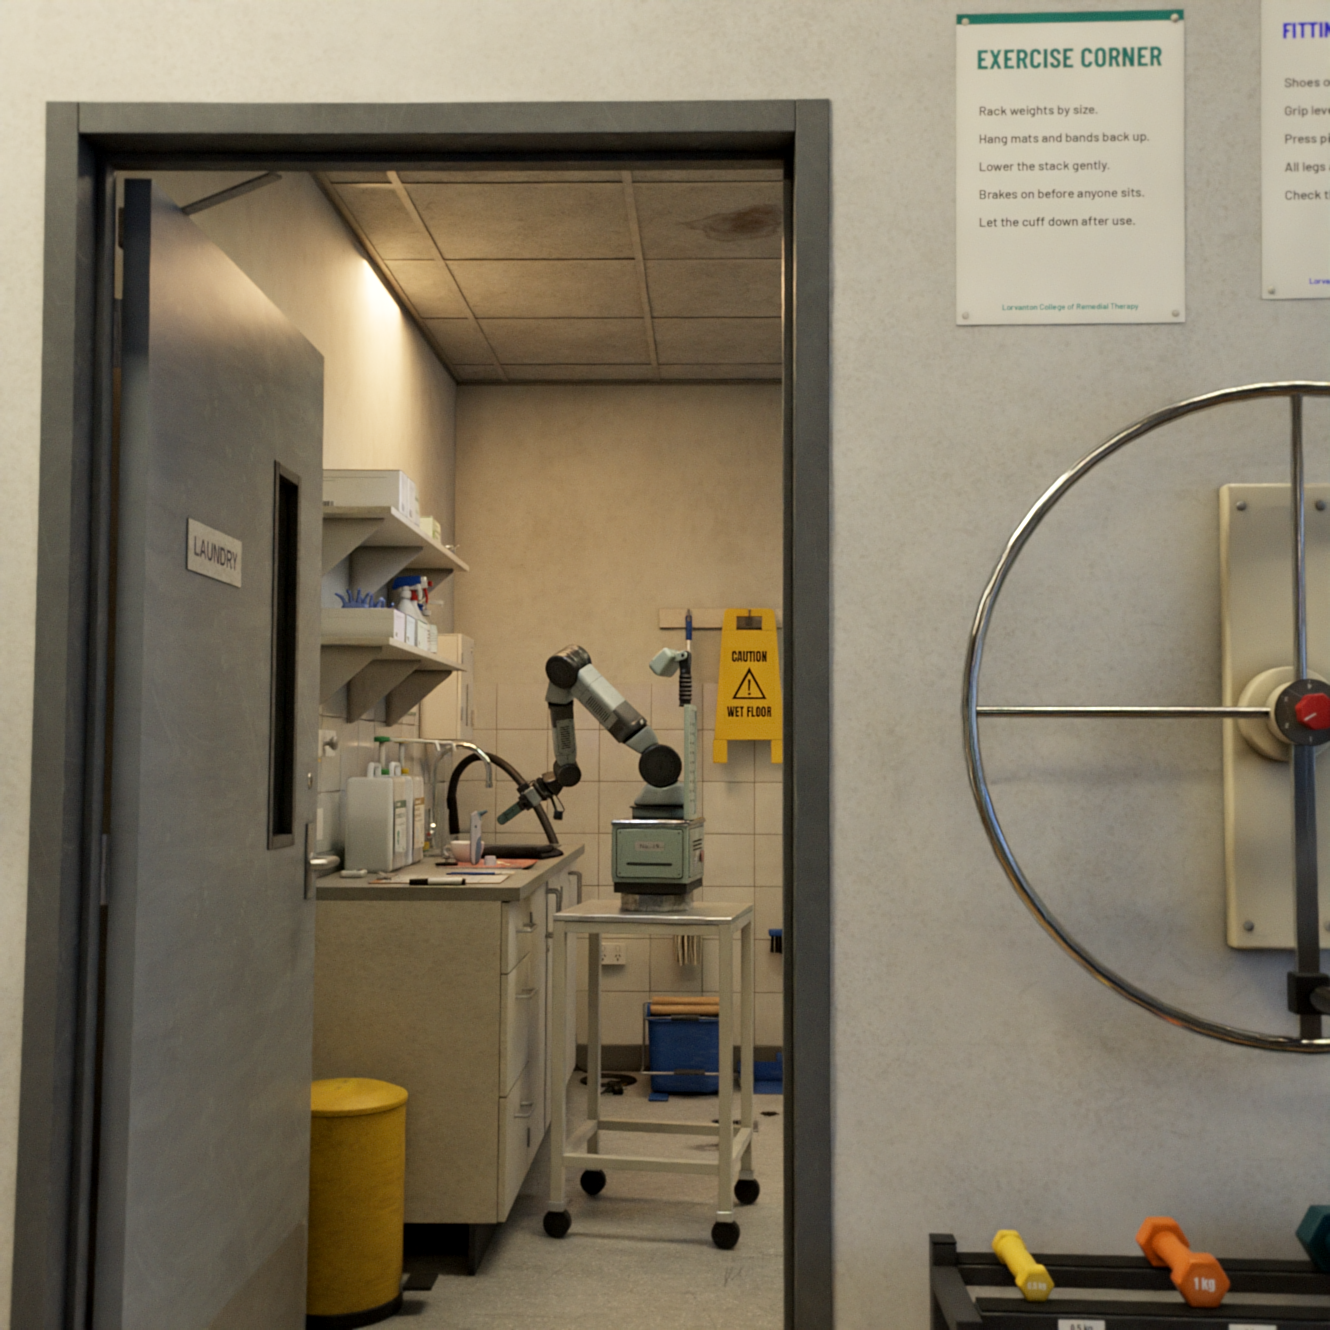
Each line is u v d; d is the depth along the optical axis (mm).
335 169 2173
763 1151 4655
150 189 2205
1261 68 2024
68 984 2030
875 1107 1963
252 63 2065
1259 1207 1942
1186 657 1984
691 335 5332
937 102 2035
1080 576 1994
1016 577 1996
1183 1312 1690
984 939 1971
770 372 5841
